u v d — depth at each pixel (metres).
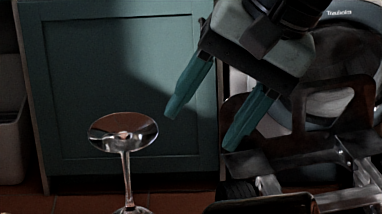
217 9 0.670
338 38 2.572
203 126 2.263
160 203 2.374
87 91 2.243
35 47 2.175
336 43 2.585
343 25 2.548
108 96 2.246
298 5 0.640
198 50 0.687
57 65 2.208
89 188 2.475
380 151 2.043
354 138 2.107
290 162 2.111
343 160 2.095
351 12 2.032
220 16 0.658
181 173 2.451
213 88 2.198
